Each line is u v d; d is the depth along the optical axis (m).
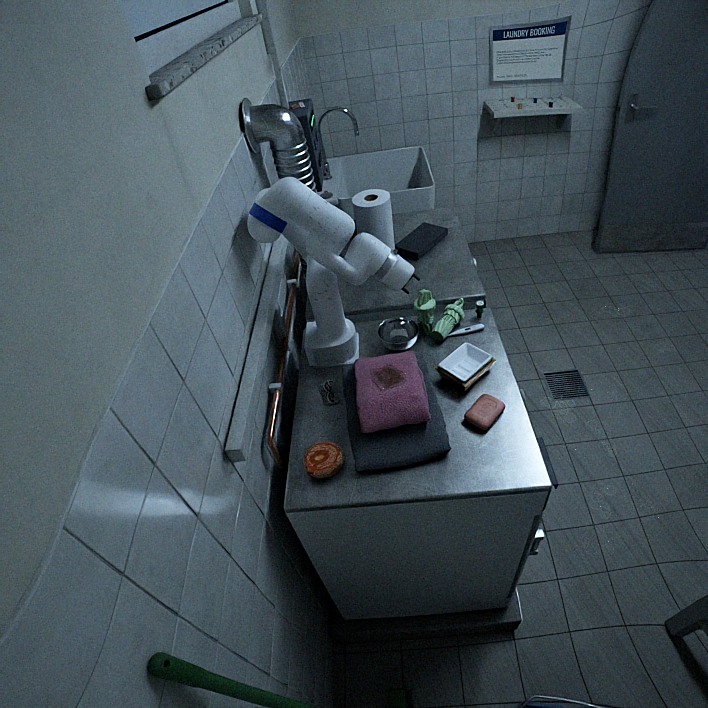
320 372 1.272
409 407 0.998
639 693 1.393
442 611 1.515
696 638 1.473
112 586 0.479
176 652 0.583
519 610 1.514
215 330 0.872
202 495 0.744
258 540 0.982
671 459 1.938
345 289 1.538
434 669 1.516
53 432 0.436
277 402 1.128
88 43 0.540
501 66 2.538
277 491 1.162
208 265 0.873
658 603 1.542
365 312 1.459
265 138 1.238
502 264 3.148
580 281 2.906
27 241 0.419
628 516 1.795
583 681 1.418
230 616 0.783
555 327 2.640
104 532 0.484
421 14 2.362
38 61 0.459
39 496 0.402
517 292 2.912
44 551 0.397
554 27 2.377
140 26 0.800
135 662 0.493
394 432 1.024
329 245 1.028
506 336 2.643
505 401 1.113
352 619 1.577
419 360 1.172
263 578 0.983
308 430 1.132
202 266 0.844
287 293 1.510
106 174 0.567
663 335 2.474
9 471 0.371
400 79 2.619
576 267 3.015
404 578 1.284
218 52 0.968
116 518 0.511
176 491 0.665
